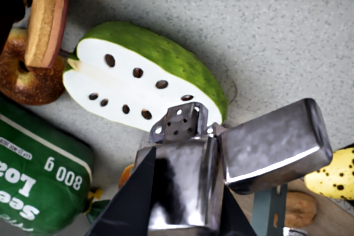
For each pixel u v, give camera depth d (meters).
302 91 0.477
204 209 0.161
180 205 0.166
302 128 0.153
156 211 0.171
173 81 0.411
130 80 0.420
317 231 0.809
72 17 0.457
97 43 0.392
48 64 0.402
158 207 0.171
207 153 0.171
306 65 0.449
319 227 0.796
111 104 0.452
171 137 0.187
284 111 0.161
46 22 0.372
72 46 0.489
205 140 0.174
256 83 0.481
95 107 0.461
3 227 0.687
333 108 0.487
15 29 0.473
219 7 0.415
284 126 0.158
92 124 0.592
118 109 0.457
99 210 0.637
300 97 0.484
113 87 0.432
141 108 0.448
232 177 0.160
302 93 0.479
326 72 0.450
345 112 0.488
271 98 0.494
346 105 0.480
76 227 0.770
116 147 0.623
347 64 0.437
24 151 0.553
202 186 0.165
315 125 0.152
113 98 0.445
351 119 0.495
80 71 0.423
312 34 0.418
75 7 0.446
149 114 0.452
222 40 0.445
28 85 0.514
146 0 0.424
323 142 0.148
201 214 0.160
